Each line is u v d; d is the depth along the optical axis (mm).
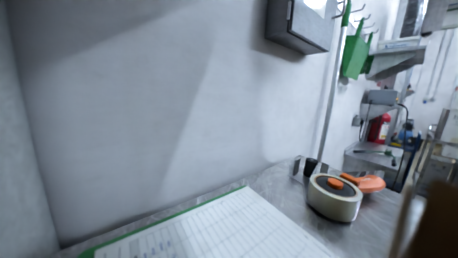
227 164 453
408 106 4407
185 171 371
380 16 1168
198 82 344
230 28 365
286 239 239
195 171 389
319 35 457
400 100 3244
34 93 198
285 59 520
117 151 274
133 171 298
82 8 209
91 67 229
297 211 306
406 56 1020
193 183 392
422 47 914
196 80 340
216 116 394
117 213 294
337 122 1002
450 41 3703
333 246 235
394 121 3217
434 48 3921
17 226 157
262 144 538
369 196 363
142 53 267
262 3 409
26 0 177
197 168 391
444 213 88
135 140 289
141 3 250
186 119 345
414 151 1651
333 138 1018
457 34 3608
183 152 357
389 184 1905
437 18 2354
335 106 916
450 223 85
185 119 344
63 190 237
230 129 432
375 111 1258
